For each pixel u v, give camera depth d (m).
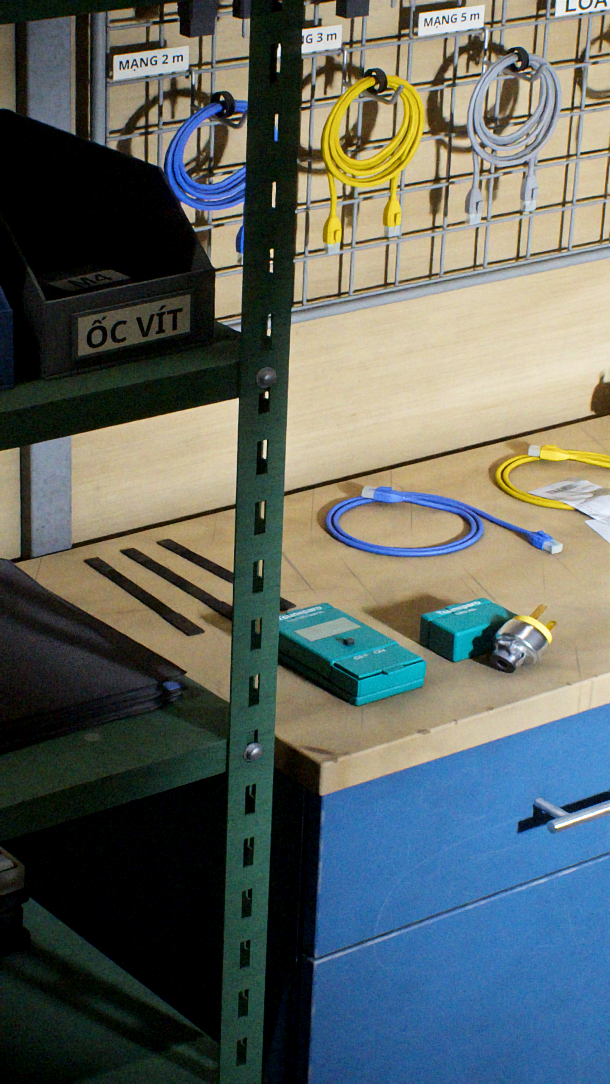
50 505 2.358
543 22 2.448
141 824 2.302
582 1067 2.414
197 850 2.240
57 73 2.182
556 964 2.331
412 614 2.284
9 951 2.262
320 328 2.477
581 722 2.217
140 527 2.449
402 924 2.191
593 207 2.615
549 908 2.293
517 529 2.437
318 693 2.147
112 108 2.246
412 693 2.152
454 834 2.182
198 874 2.250
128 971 2.390
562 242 2.610
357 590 2.323
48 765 1.914
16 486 2.349
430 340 2.562
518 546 2.417
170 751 1.938
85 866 2.401
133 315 1.791
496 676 2.183
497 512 2.485
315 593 2.316
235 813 1.989
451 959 2.245
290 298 1.818
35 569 2.343
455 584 2.340
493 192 2.532
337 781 2.059
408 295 2.487
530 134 2.430
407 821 2.143
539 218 2.580
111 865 2.363
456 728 2.113
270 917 2.178
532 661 2.186
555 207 2.586
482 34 2.445
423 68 2.422
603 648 2.235
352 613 2.282
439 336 2.567
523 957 2.300
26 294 1.761
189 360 1.816
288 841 2.127
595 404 2.730
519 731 2.159
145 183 1.850
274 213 1.805
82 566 2.351
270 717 1.969
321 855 2.102
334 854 2.109
